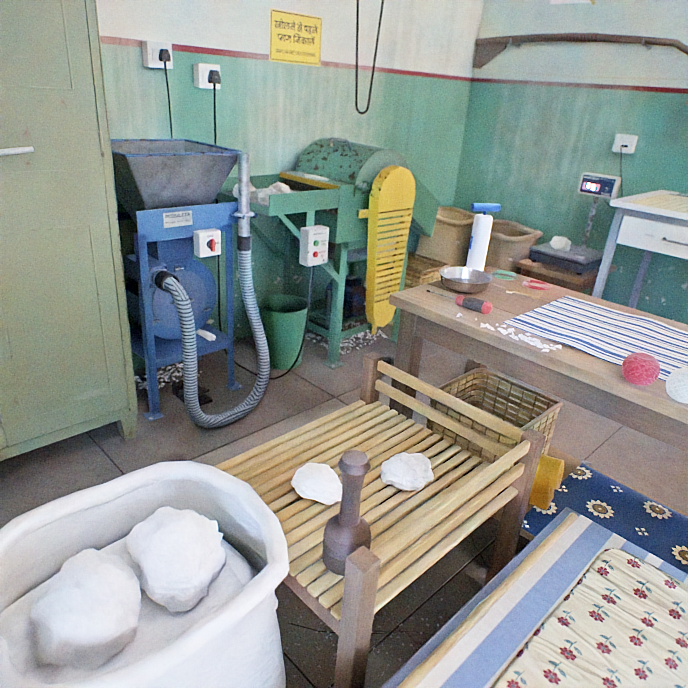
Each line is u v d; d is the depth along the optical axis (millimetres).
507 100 3312
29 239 1546
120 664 789
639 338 1323
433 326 1451
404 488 1209
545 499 1479
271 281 2879
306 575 994
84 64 1489
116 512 1019
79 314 1720
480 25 3316
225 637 789
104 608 763
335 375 2574
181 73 2177
